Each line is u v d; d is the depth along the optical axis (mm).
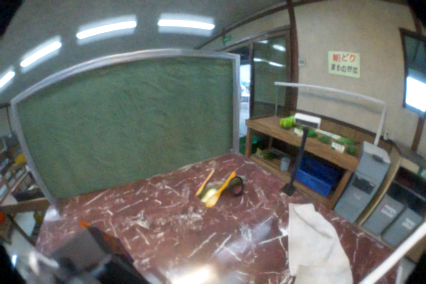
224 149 820
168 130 606
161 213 422
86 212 343
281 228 342
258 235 333
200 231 361
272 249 279
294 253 247
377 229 433
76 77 300
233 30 2252
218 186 528
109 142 468
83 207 361
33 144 217
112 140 475
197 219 406
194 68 565
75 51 1494
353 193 761
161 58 477
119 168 522
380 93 587
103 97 402
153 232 343
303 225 329
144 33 2157
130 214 396
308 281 150
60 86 265
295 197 456
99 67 342
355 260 128
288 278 182
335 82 1066
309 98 1456
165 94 545
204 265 253
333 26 764
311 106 1461
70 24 644
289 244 280
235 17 1899
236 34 2227
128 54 372
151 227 360
